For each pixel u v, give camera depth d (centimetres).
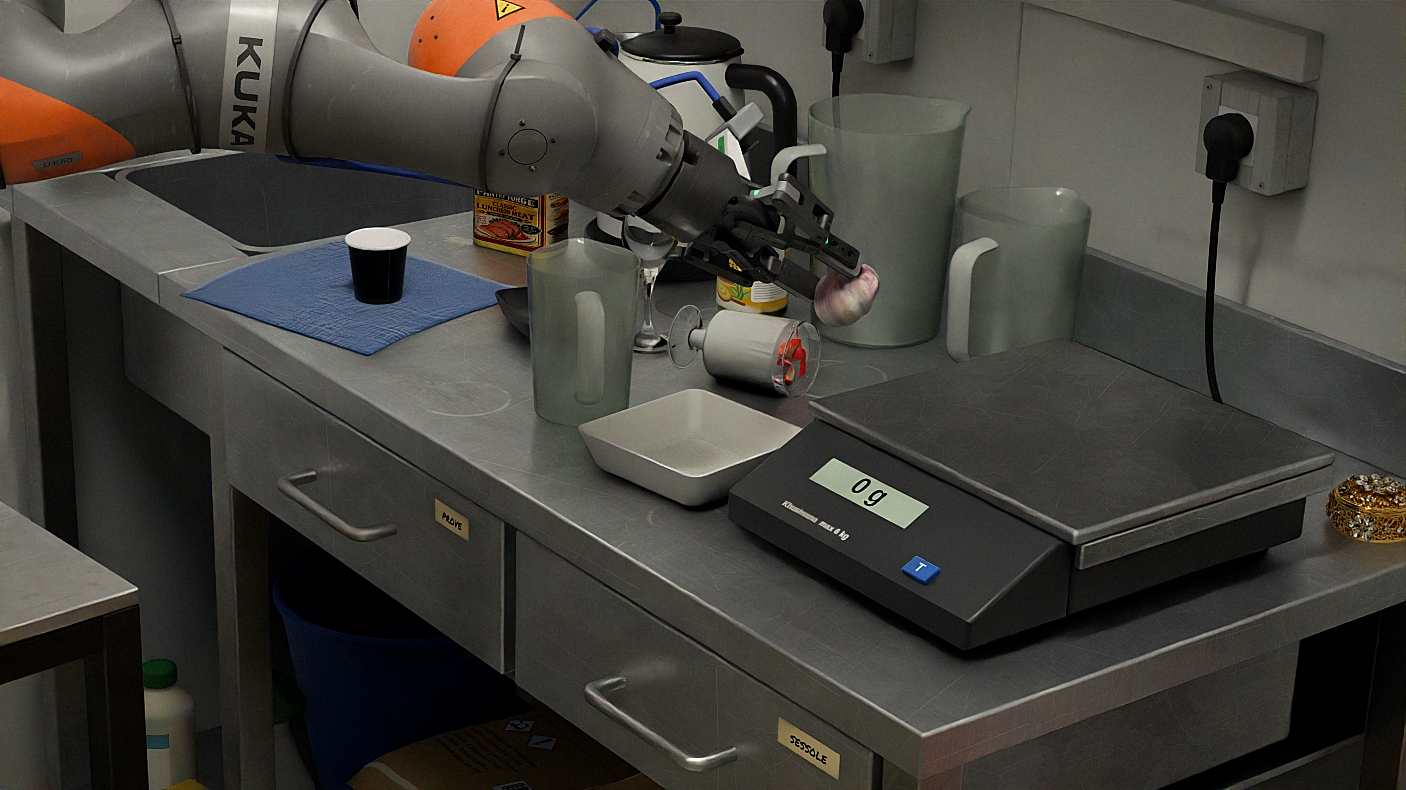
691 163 202.8
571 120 191.9
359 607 321.4
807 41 275.9
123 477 316.0
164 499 320.4
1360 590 204.2
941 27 259.2
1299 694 224.7
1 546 244.4
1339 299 226.2
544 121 191.0
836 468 204.3
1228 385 235.9
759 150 283.1
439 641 295.0
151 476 318.3
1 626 229.5
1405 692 215.3
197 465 321.7
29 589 236.3
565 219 268.4
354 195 310.4
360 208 311.4
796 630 192.6
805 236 277.4
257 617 266.2
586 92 193.3
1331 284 226.6
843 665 187.8
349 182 309.4
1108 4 237.7
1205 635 194.2
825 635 192.0
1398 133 217.8
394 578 234.8
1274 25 223.7
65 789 312.7
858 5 260.0
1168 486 196.9
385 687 297.9
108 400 311.5
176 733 305.2
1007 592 188.2
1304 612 200.7
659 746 198.2
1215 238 227.3
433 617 230.6
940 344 248.7
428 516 227.7
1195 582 202.3
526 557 216.1
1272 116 221.5
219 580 265.7
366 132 191.5
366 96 190.3
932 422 207.2
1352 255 224.2
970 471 198.4
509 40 192.8
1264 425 208.8
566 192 200.5
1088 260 246.8
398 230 255.7
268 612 266.8
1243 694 210.2
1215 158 224.4
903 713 181.5
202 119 191.5
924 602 190.2
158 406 315.9
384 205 313.3
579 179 198.6
